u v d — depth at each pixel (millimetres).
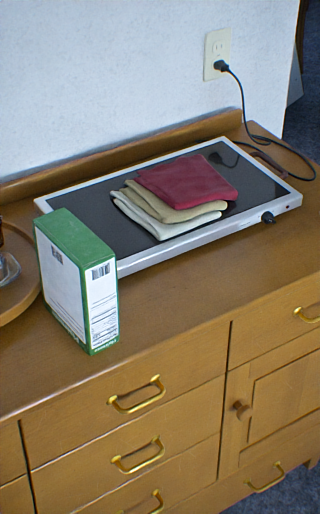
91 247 1084
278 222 1442
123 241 1329
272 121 1828
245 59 1663
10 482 1200
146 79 1543
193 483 1552
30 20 1330
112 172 1576
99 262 1061
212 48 1586
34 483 1237
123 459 1348
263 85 1740
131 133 1603
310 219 1450
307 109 3488
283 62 1733
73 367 1153
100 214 1392
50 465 1233
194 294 1282
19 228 1360
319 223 1440
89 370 1148
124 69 1499
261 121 1806
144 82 1544
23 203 1487
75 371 1147
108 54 1458
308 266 1341
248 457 1626
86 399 1184
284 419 1619
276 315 1355
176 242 1330
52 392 1116
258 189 1457
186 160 1502
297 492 1929
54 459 1233
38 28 1347
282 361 1466
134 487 1427
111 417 1251
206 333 1264
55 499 1299
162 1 1458
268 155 1630
